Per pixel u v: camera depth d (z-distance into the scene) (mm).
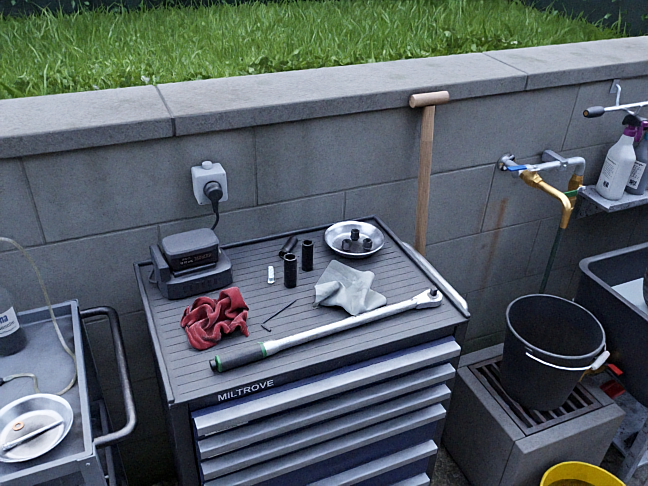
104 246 1351
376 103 1420
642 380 1671
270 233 1522
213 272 1264
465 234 1829
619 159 1783
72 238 1309
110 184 1275
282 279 1329
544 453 1653
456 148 1618
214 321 1165
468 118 1577
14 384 1161
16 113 1221
